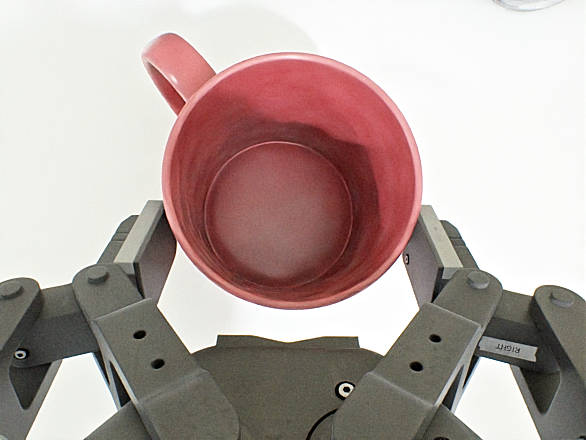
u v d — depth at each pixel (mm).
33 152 232
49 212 229
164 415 75
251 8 251
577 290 250
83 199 232
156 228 139
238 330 231
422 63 257
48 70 237
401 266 243
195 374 84
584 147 260
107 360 99
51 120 235
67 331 114
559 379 116
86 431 220
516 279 247
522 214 252
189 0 248
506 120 257
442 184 250
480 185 252
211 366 94
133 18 244
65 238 229
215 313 231
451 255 129
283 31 251
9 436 98
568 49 266
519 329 113
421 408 77
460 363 92
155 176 236
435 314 100
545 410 108
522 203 253
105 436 81
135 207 233
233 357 96
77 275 116
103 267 117
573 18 269
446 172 251
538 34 265
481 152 254
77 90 237
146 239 132
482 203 251
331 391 89
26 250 226
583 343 100
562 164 257
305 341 102
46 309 113
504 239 249
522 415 239
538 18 266
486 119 256
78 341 117
